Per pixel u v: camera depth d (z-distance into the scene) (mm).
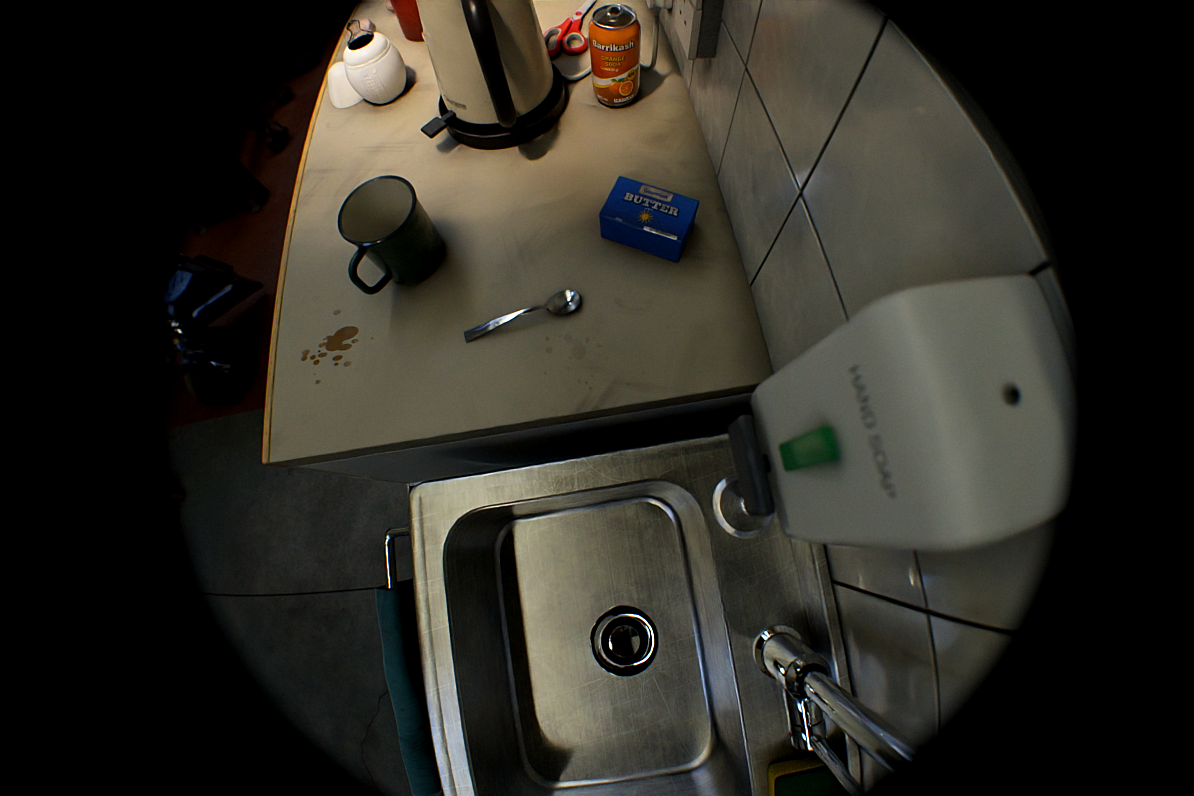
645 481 439
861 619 314
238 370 1375
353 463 492
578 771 470
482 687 432
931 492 128
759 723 370
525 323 458
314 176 531
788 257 357
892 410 142
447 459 564
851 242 263
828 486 185
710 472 437
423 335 458
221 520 1281
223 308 1415
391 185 422
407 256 428
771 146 345
